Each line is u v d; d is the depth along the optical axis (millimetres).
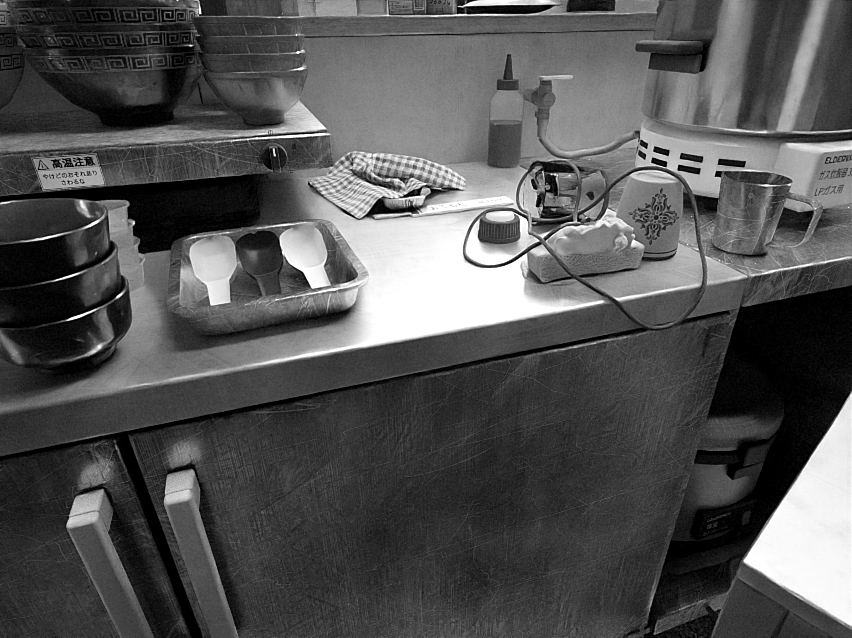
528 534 657
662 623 900
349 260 530
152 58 610
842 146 653
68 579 471
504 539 647
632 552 755
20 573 452
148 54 605
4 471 407
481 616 706
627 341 559
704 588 947
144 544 480
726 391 936
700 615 934
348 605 609
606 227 545
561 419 582
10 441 395
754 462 881
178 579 540
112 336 420
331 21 855
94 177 579
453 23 914
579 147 1121
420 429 523
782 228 696
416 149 1013
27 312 374
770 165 694
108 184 587
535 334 511
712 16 662
